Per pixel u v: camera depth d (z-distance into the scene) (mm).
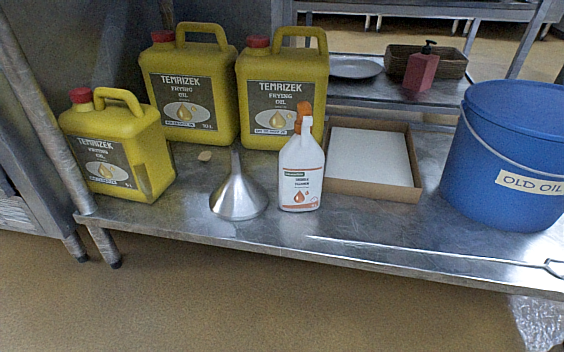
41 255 931
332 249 674
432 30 3112
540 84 754
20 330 756
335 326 767
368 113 1674
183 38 881
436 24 3317
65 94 727
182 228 720
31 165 669
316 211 766
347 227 725
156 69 872
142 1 938
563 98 700
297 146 659
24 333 750
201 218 746
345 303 815
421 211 768
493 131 624
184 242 973
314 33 817
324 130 1081
